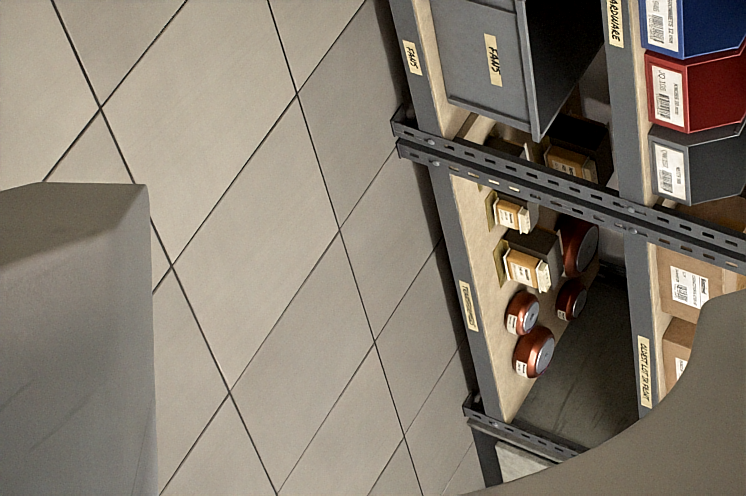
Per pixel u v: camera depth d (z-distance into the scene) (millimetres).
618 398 3592
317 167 2664
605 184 3234
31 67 1968
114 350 153
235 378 2654
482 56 2614
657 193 2643
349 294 2915
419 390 3332
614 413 3572
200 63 2278
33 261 137
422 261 3142
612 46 2382
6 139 1971
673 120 2483
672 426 111
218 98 2346
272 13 2401
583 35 2814
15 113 1970
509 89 2641
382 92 2776
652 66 2410
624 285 3717
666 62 2390
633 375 3618
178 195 2338
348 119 2703
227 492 2756
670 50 2351
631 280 2839
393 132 2853
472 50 2617
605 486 103
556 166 3181
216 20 2278
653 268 2794
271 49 2427
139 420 171
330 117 2649
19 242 142
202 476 2663
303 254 2719
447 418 3515
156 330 2402
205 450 2644
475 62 2636
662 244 2703
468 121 2888
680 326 2988
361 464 3201
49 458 145
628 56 2380
